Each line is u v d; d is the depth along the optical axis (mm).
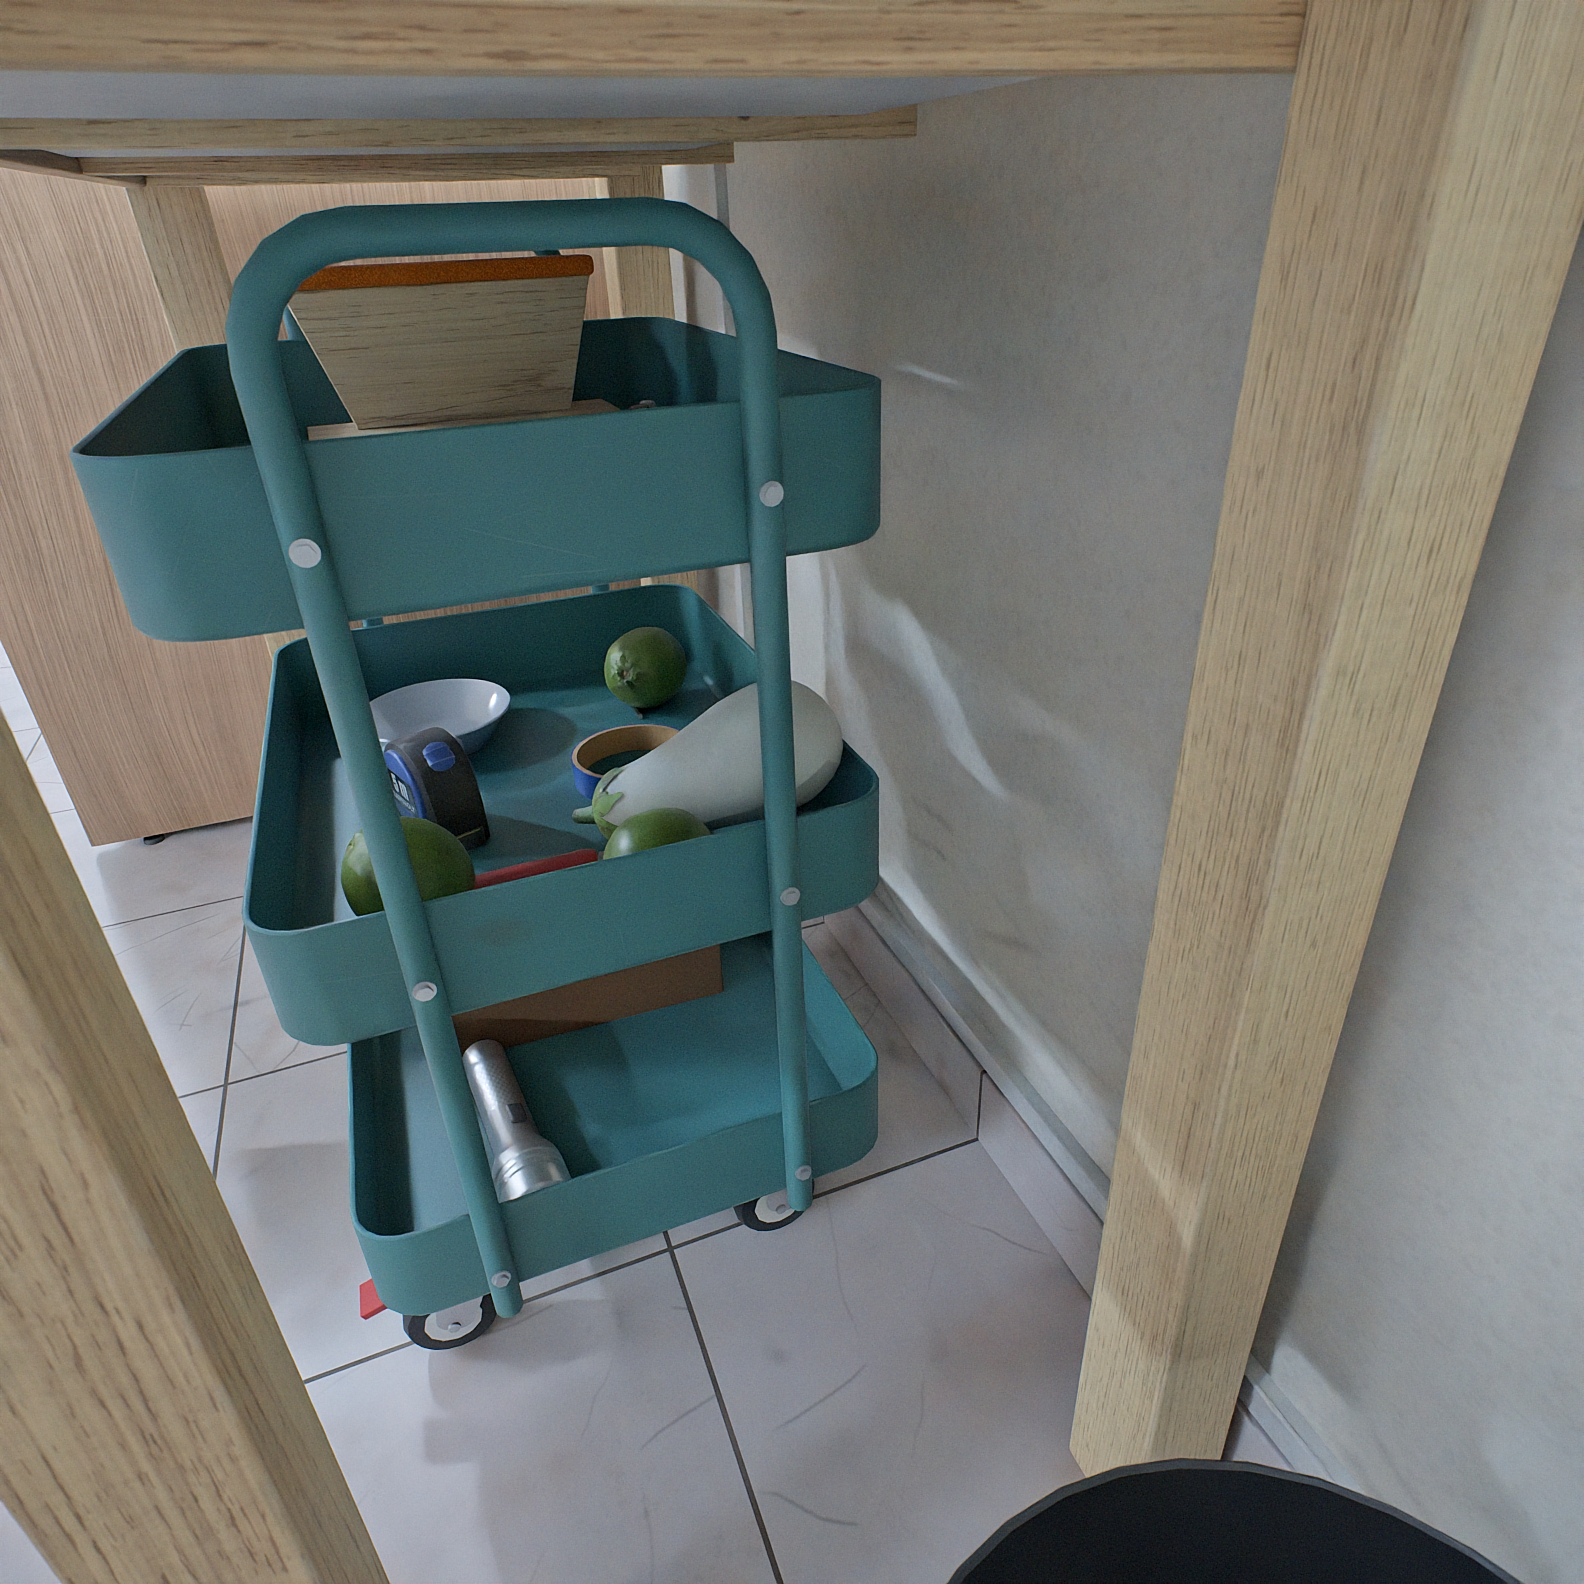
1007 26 253
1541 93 253
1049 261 523
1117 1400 538
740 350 409
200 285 900
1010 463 593
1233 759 359
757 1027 789
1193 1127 426
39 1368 257
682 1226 750
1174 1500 344
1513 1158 384
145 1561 299
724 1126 705
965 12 248
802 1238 738
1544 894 351
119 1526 289
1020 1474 599
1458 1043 395
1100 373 505
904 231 649
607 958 528
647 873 514
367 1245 568
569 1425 632
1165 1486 340
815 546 470
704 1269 720
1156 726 520
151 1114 272
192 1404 279
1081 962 634
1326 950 383
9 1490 270
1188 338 447
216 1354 282
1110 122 465
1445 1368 436
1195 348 445
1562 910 347
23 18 192
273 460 361
